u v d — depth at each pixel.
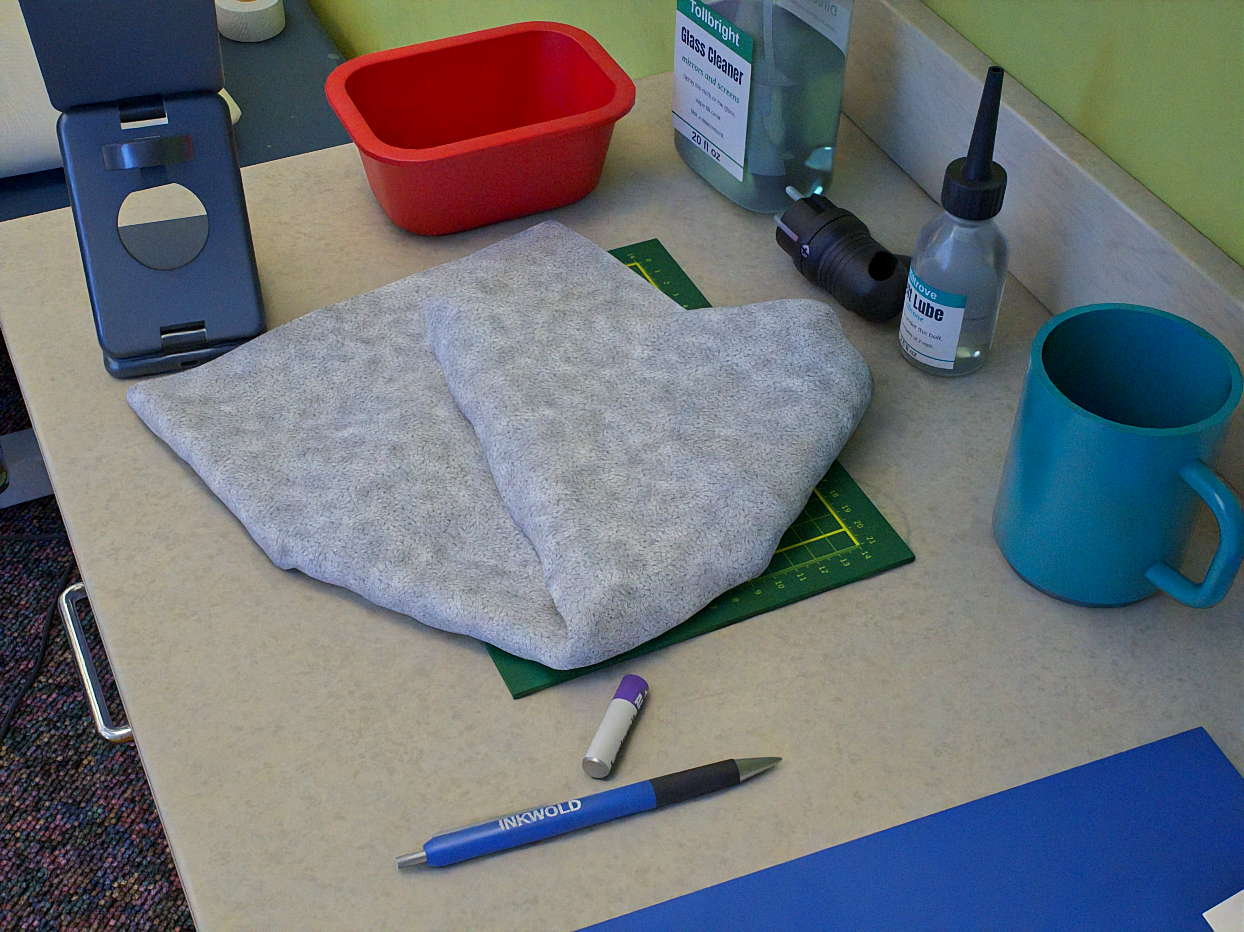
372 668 0.650
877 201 0.885
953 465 0.739
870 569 0.688
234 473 0.703
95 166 0.739
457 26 1.597
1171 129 0.732
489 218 0.853
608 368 0.739
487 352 0.737
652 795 0.600
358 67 0.857
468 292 0.790
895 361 0.790
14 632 1.856
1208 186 0.721
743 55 0.816
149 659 0.651
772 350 0.741
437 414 0.726
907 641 0.665
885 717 0.638
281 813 0.601
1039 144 0.789
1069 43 0.779
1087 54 0.769
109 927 1.595
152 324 0.758
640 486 0.683
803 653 0.660
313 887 0.579
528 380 0.724
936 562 0.697
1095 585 0.667
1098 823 0.601
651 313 0.801
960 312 0.754
